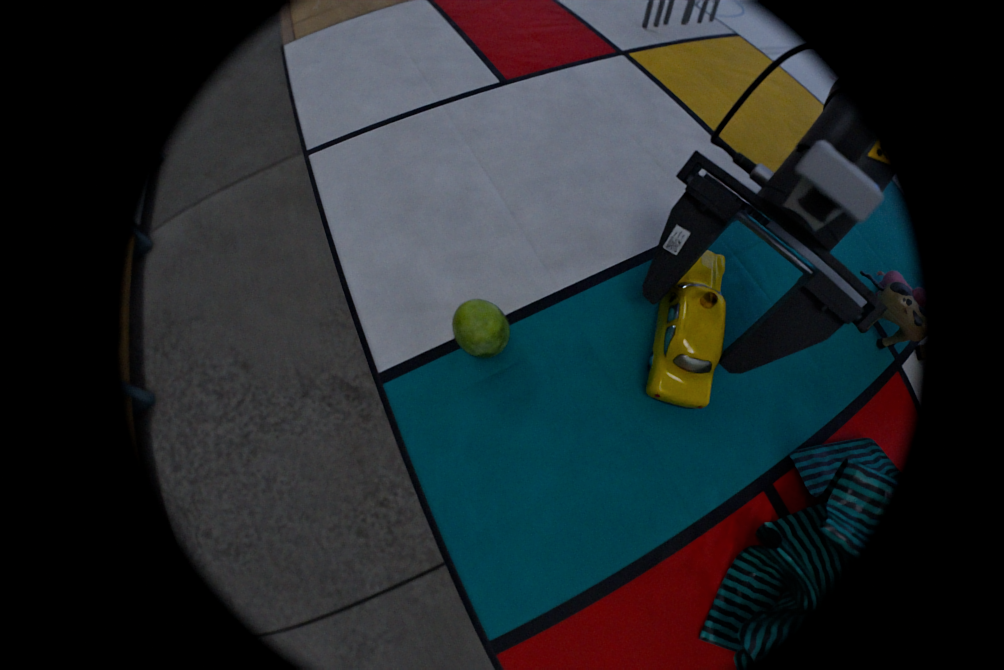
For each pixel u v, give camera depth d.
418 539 0.923
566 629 0.209
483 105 0.389
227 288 1.212
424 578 0.886
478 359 0.277
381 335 0.284
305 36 0.471
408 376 0.272
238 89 1.704
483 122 0.377
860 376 0.270
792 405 0.262
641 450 0.252
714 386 0.269
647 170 0.351
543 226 0.324
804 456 0.240
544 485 0.243
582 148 0.362
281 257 1.259
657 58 0.431
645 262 0.310
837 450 0.234
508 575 0.222
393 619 0.844
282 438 1.018
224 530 0.910
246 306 1.184
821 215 0.143
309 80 0.419
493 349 0.245
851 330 0.286
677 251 0.232
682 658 0.199
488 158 0.356
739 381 0.270
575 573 0.222
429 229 0.323
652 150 0.362
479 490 0.242
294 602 0.848
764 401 0.264
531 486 0.243
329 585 0.871
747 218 0.210
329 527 0.928
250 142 1.510
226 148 1.505
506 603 0.215
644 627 0.208
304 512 0.941
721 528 0.231
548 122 0.377
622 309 0.293
